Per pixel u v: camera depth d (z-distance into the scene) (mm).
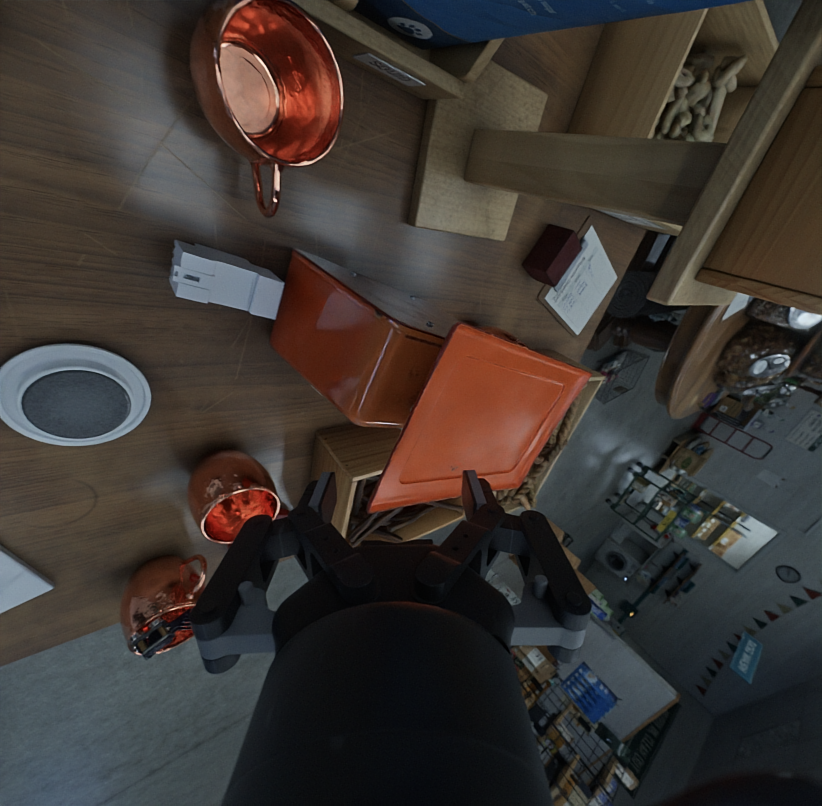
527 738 82
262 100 311
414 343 281
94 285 312
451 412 280
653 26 430
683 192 285
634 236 785
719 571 7468
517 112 441
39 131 252
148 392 371
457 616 98
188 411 418
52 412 321
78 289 308
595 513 6082
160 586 452
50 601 443
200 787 2672
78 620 481
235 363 420
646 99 447
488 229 512
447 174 431
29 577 403
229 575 138
